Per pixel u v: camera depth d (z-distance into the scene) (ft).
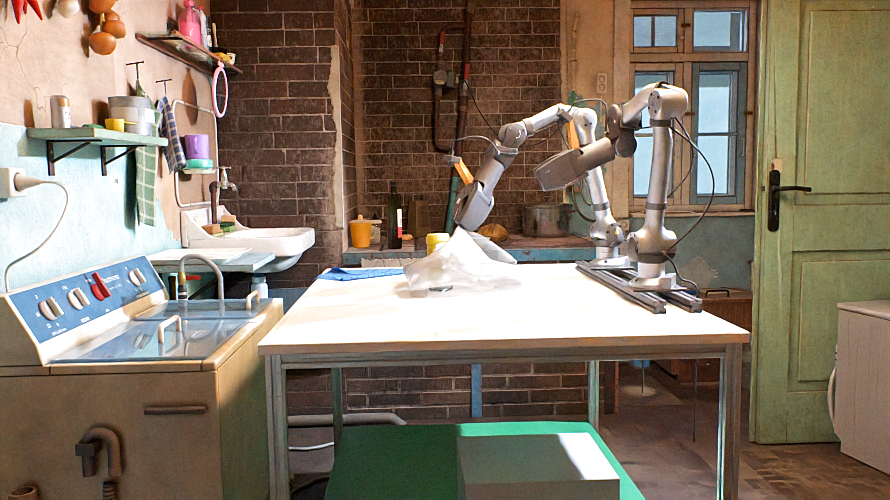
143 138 6.398
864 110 9.490
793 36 9.340
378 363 4.749
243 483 5.481
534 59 13.729
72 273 5.798
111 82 6.966
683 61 14.498
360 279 7.568
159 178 8.227
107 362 4.809
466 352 4.768
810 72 9.412
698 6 14.400
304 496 8.525
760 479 8.802
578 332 4.883
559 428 8.504
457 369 11.113
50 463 4.816
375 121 13.724
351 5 13.243
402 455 7.754
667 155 5.778
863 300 9.747
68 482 4.834
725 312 13.002
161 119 7.592
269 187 10.725
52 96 5.455
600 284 6.978
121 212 7.127
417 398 11.146
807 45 9.398
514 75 13.745
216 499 4.887
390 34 13.577
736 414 4.893
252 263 7.438
